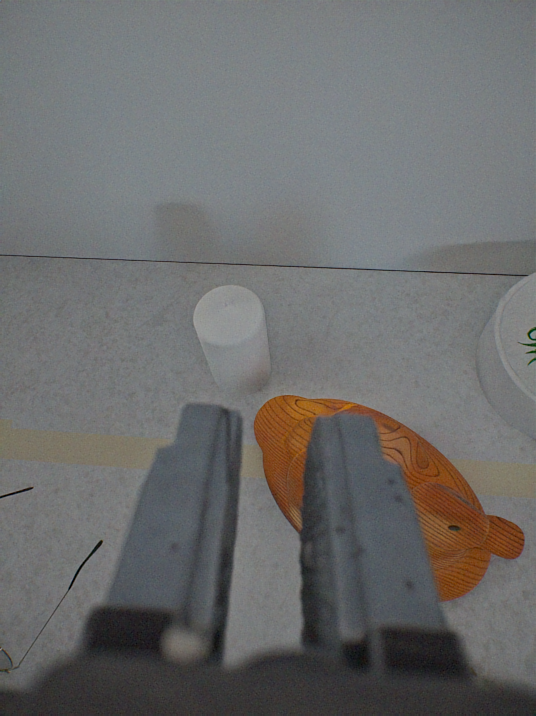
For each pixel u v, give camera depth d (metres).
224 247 0.654
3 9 0.410
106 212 0.616
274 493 0.496
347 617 0.062
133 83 0.458
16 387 0.620
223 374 0.550
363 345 0.616
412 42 0.403
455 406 0.574
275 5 0.388
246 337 0.488
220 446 0.086
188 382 0.609
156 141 0.514
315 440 0.099
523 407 0.520
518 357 0.517
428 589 0.065
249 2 0.388
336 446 0.088
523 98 0.436
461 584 0.444
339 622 0.062
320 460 0.088
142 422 0.589
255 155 0.517
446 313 0.629
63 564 0.524
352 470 0.082
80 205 0.609
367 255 0.641
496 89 0.431
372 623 0.061
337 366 0.606
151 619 0.059
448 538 0.391
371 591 0.064
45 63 0.449
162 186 0.568
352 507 0.076
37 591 0.514
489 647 0.468
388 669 0.056
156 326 0.647
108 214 0.619
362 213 0.576
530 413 0.518
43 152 0.541
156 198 0.586
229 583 0.093
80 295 0.676
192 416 0.092
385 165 0.513
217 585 0.068
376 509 0.075
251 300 0.503
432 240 0.605
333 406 0.526
